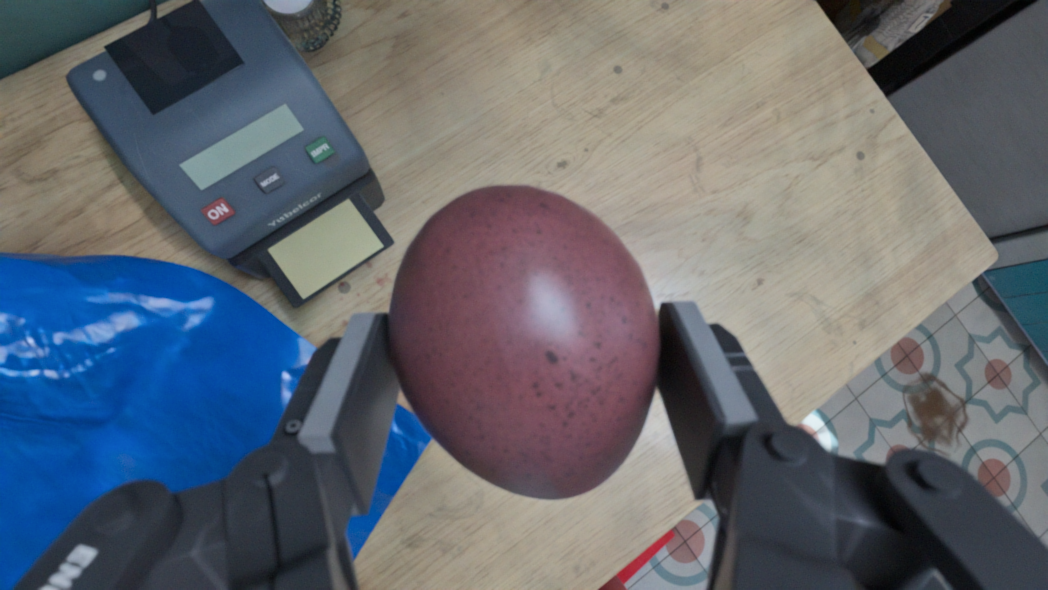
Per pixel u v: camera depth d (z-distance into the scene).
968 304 1.425
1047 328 1.309
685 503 0.421
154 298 0.370
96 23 0.406
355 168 0.343
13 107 0.392
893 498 0.070
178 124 0.292
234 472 0.074
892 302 0.470
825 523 0.065
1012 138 1.156
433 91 0.438
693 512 1.247
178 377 0.379
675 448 0.426
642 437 0.423
